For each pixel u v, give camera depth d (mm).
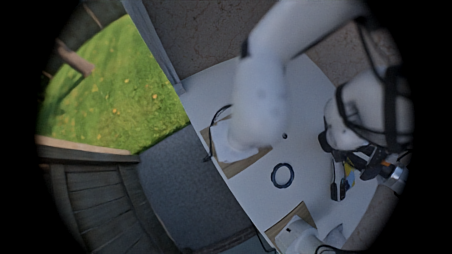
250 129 108
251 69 118
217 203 1089
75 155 385
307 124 406
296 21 79
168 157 1221
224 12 258
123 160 889
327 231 261
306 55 548
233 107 133
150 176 1140
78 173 402
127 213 647
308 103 436
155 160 1202
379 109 63
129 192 802
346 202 296
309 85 469
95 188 492
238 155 286
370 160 161
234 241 852
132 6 113
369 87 73
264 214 307
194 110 410
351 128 115
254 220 301
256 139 111
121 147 1210
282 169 354
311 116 417
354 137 120
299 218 285
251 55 124
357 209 275
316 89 465
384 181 108
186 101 420
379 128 66
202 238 941
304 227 229
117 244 361
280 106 99
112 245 324
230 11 261
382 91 57
